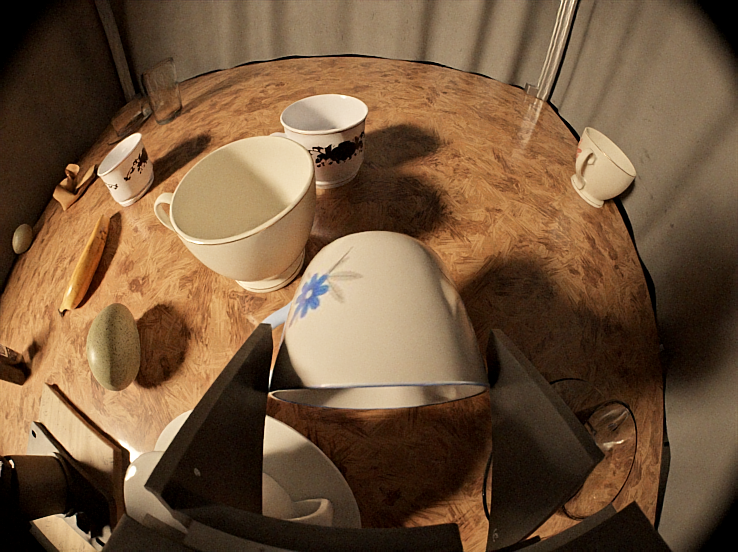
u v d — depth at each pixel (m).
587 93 0.355
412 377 0.072
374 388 0.147
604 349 0.206
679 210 0.174
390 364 0.073
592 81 0.321
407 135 0.339
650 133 0.209
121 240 0.242
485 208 0.281
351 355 0.076
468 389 0.117
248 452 0.070
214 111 0.383
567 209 0.296
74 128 0.318
